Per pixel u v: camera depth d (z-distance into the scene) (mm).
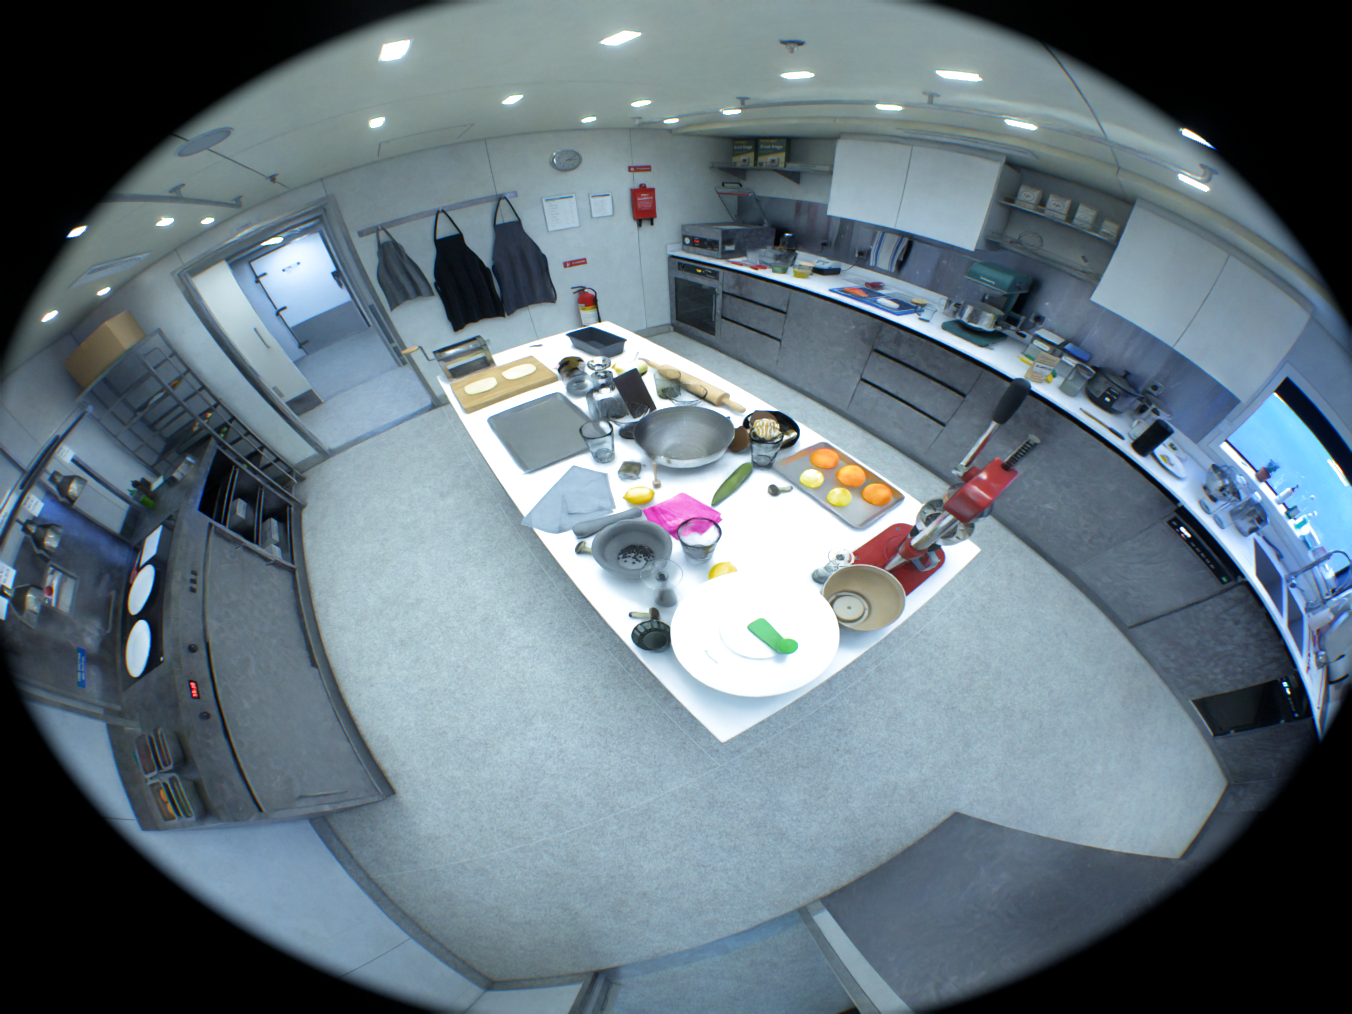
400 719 1228
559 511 934
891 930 344
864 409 2184
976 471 519
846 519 882
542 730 1258
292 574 1535
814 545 864
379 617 1544
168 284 622
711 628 591
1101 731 992
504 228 1686
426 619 1554
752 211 2226
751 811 1031
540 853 876
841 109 689
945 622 1508
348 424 2554
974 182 871
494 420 1168
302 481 2155
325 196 883
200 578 834
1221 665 684
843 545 861
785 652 512
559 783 1109
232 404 1480
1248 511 654
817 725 1261
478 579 1696
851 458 1010
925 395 1771
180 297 745
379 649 1437
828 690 1355
